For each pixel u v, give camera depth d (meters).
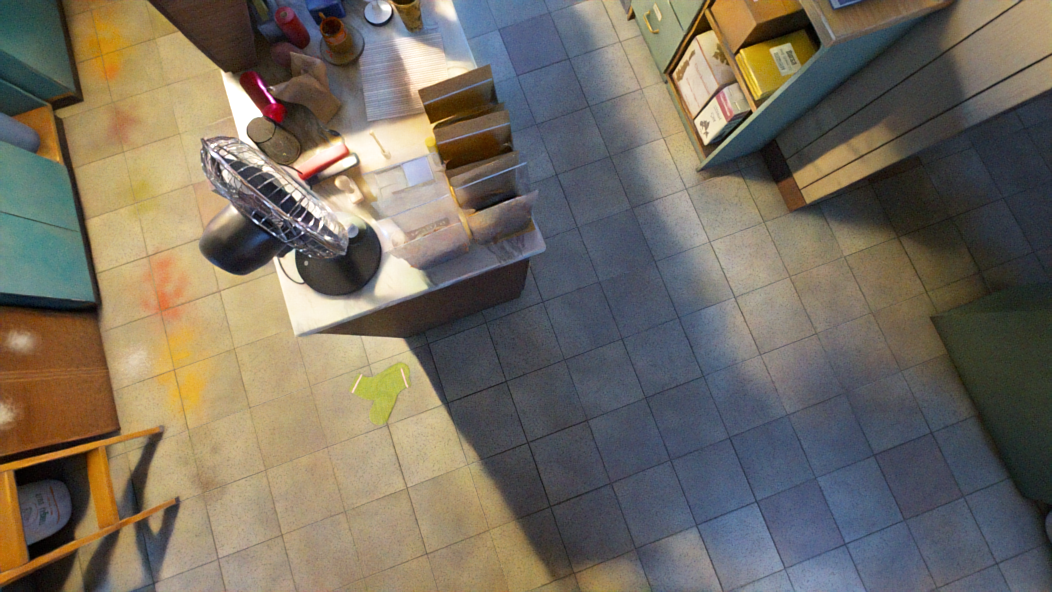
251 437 1.706
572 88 1.934
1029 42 0.950
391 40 0.968
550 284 1.794
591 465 1.681
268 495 1.671
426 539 1.642
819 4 1.035
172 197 1.865
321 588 1.617
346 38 0.925
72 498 1.674
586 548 1.634
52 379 1.529
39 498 1.564
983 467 1.669
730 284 1.789
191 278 1.808
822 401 1.718
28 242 1.545
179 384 1.739
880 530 1.638
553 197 1.853
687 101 1.774
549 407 1.716
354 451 1.694
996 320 1.525
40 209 1.632
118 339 1.770
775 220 1.831
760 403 1.713
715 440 1.692
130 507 1.668
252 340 1.766
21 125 1.752
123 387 1.745
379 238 0.900
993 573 1.610
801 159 1.673
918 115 1.217
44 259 1.580
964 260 1.798
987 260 1.798
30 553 1.646
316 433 1.706
